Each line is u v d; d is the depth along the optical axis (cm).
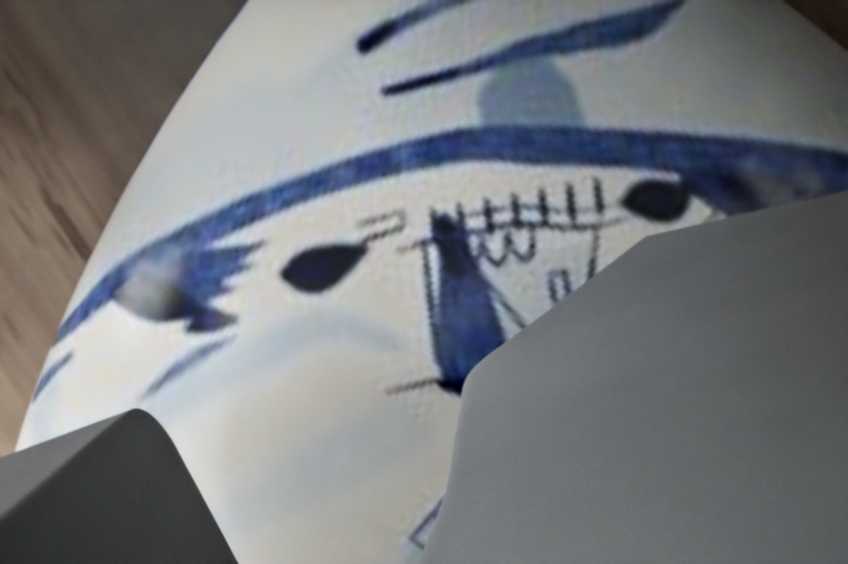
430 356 13.2
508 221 13.0
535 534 6.2
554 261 13.0
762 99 13.1
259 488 13.7
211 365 13.6
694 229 10.3
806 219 9.6
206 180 13.5
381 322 13.2
